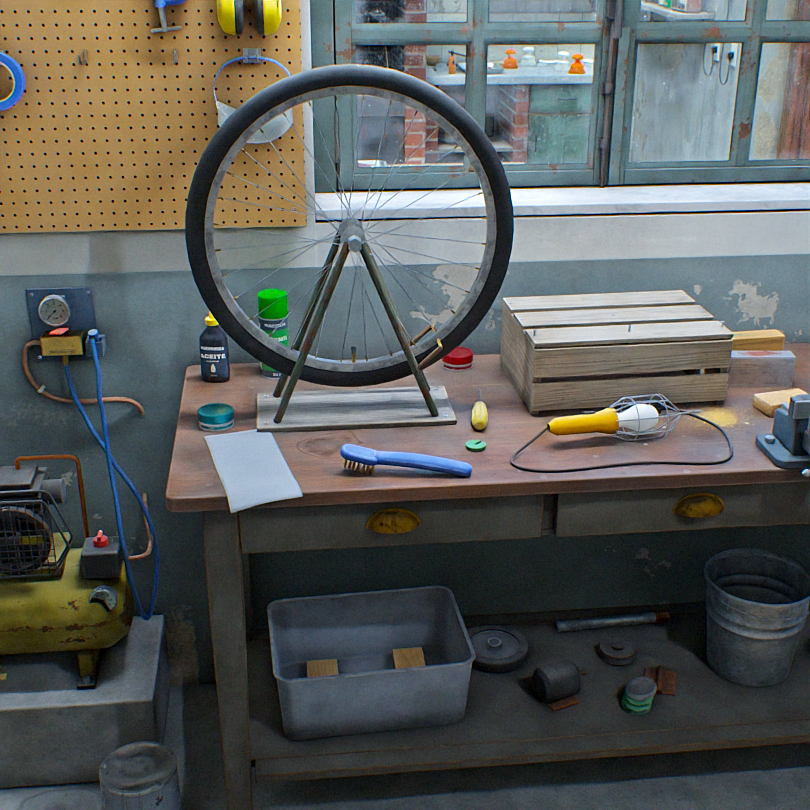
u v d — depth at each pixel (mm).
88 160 2410
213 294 2248
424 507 2161
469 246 2601
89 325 2568
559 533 2217
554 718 2553
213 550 2144
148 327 2589
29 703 2559
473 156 2207
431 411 2341
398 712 2489
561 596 2999
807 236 2685
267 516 2131
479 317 2325
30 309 2539
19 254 2494
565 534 2219
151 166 2430
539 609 3007
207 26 2333
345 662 2730
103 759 2623
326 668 2650
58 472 2702
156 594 2860
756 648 2605
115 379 2628
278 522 2138
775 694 2635
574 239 2623
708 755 2741
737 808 2582
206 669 2963
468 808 2577
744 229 2660
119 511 2555
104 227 2469
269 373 2550
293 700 2426
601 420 2240
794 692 2642
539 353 2325
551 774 2679
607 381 2373
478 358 2680
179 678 2965
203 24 2331
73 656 2718
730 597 2572
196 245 2207
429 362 2351
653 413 2261
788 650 2628
